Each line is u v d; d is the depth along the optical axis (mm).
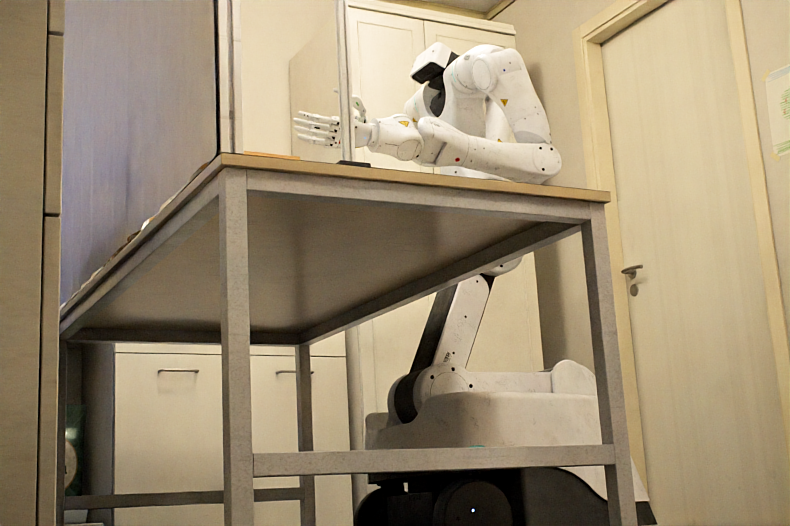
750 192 3958
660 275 4353
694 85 4251
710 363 4080
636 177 4520
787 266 3681
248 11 4875
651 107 4465
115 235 2434
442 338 2741
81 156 2860
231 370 1758
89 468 3939
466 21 4662
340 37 2024
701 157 4191
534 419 2577
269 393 3948
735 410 3955
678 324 4244
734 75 4066
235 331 1776
